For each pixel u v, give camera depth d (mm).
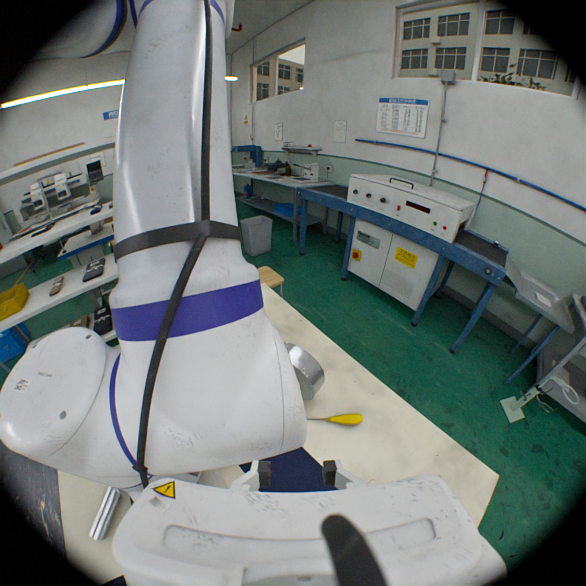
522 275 1313
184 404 146
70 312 1711
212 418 154
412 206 1432
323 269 2529
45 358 139
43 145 2006
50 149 2141
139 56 116
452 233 1264
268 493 104
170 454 142
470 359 1492
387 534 67
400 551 54
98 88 2150
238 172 3768
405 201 1461
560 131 730
